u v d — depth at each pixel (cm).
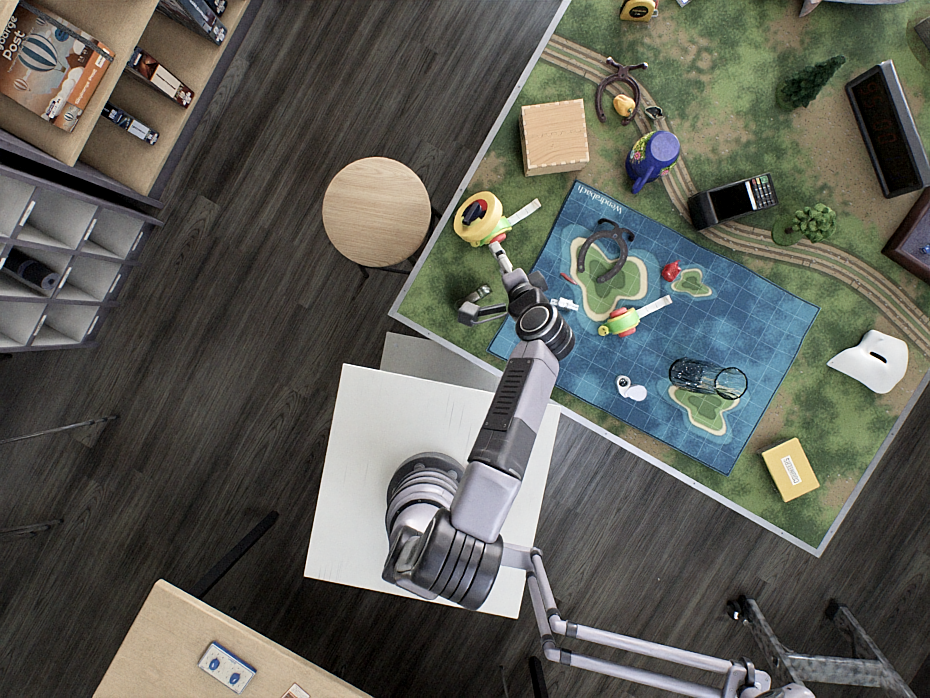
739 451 117.1
